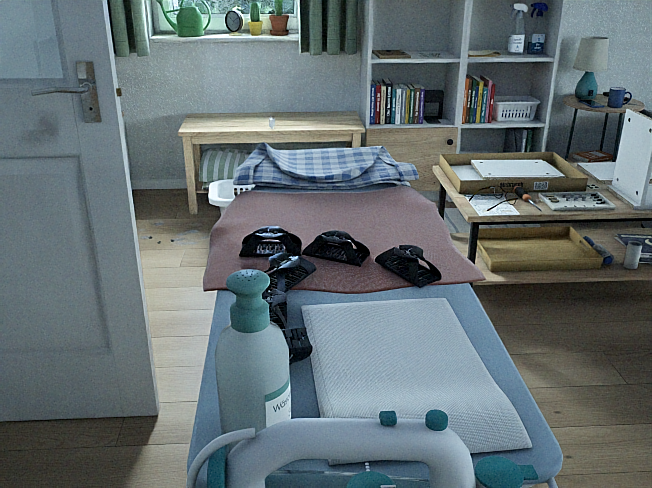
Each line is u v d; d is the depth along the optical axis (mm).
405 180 1281
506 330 2475
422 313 841
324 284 921
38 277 1801
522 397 694
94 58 1565
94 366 1929
